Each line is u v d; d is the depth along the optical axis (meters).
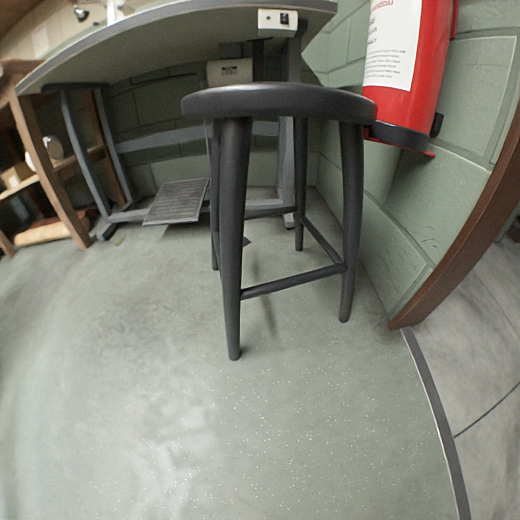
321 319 0.487
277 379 0.374
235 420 0.306
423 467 0.190
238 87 0.126
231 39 0.415
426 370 0.352
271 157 1.010
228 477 0.219
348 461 0.236
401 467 0.204
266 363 0.402
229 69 0.505
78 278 0.559
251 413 0.319
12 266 0.579
